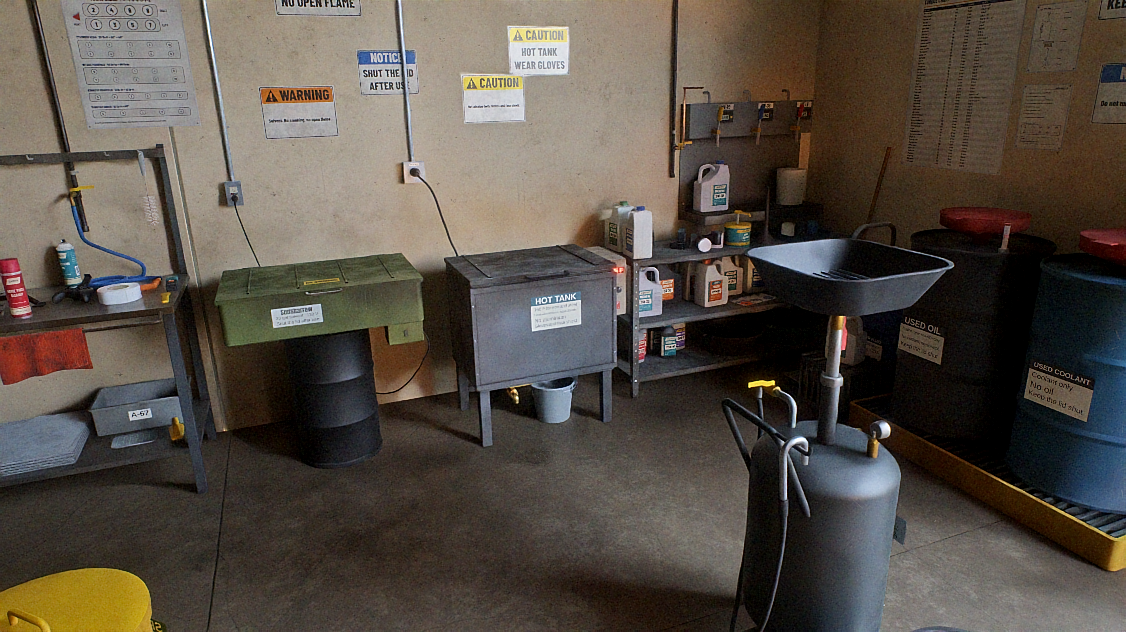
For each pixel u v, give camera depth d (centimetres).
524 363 346.4
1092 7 297.3
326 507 303.5
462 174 386.4
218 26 326.3
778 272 177.7
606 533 280.7
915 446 324.9
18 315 276.6
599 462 334.7
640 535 278.9
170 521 296.2
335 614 240.3
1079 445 263.3
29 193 317.0
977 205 358.7
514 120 388.6
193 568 266.0
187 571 264.3
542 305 341.5
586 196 417.0
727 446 346.7
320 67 346.5
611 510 296.1
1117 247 250.3
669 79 416.4
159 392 351.7
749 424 368.8
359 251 377.3
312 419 329.1
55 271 328.7
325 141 356.4
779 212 435.1
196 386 365.3
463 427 373.6
